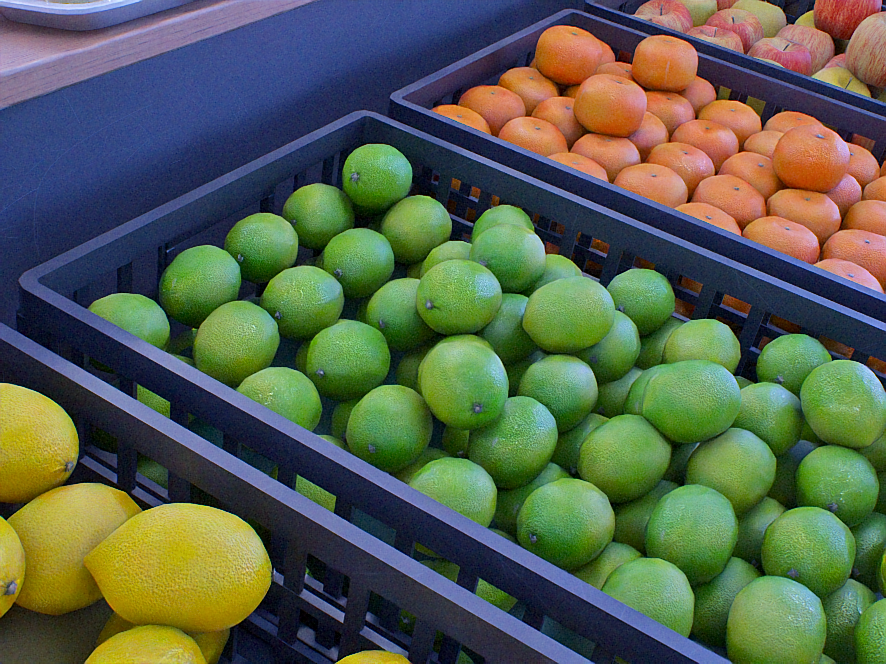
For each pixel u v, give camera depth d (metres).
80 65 0.714
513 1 1.261
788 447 0.692
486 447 0.631
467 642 0.509
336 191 0.825
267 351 0.679
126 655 0.466
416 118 0.929
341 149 0.893
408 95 0.952
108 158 0.795
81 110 0.764
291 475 0.593
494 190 0.871
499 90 1.017
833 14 1.317
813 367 0.739
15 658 0.538
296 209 0.808
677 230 0.849
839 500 0.641
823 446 0.673
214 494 0.561
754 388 0.701
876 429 0.661
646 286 0.779
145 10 0.779
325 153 0.874
